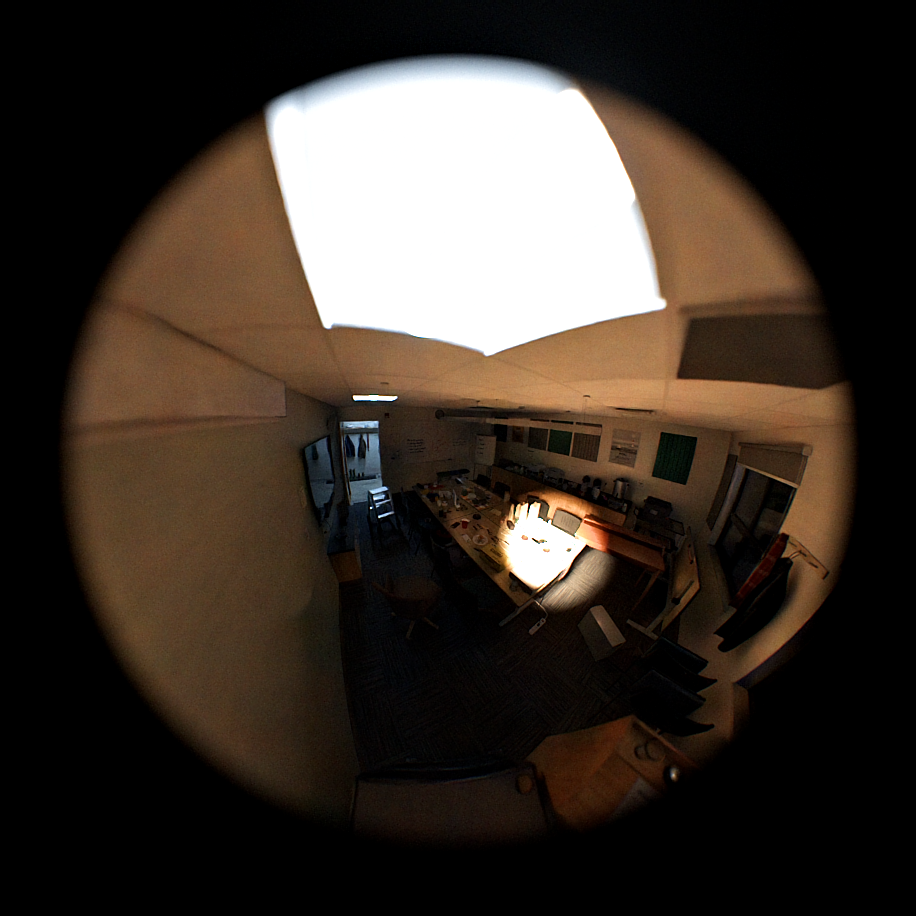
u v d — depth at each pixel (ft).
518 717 1.948
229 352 1.038
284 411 2.793
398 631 4.473
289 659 1.299
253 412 1.715
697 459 4.854
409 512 8.204
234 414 1.302
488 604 4.579
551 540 6.459
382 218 0.435
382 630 4.403
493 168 0.230
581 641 3.739
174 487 0.594
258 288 0.510
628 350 1.255
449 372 3.199
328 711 1.225
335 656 2.736
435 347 1.969
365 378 3.503
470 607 4.035
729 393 1.046
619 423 8.501
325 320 1.084
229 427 1.444
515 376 3.193
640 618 3.765
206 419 0.921
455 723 1.907
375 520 11.336
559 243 0.548
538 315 1.217
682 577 3.079
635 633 3.308
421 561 8.110
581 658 3.177
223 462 1.319
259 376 1.774
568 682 2.580
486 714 2.112
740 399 1.000
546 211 0.322
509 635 4.453
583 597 5.513
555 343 1.550
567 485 11.209
